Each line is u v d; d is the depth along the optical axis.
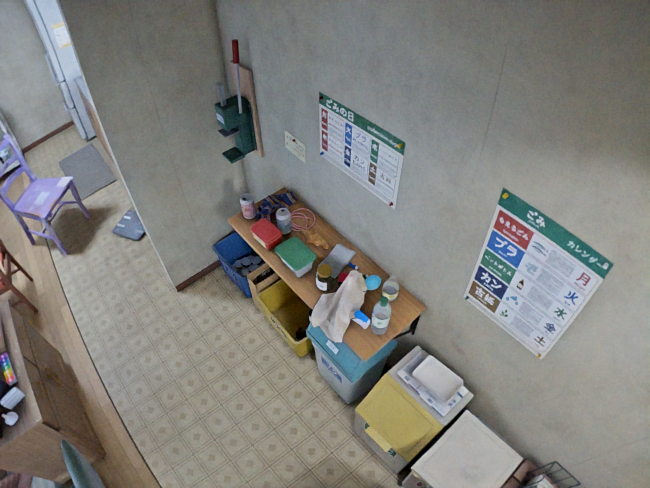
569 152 0.813
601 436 1.121
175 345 2.447
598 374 1.031
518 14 0.725
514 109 0.878
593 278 0.914
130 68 1.611
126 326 2.533
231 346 2.444
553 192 0.907
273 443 2.051
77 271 2.841
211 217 2.531
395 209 1.482
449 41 0.914
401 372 1.718
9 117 3.655
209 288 2.728
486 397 1.621
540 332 1.174
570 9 0.628
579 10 0.615
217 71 1.937
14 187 3.597
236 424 2.122
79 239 3.060
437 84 1.026
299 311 2.592
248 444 2.046
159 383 2.276
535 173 0.925
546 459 1.457
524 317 1.206
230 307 2.627
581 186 0.829
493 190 1.068
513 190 1.010
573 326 1.046
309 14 1.254
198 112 2.015
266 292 2.431
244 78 1.805
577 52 0.668
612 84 0.643
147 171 2.014
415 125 1.178
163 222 2.288
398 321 1.608
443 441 1.484
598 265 0.884
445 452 1.453
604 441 1.118
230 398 2.224
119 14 1.413
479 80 0.913
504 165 0.993
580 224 0.881
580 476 1.310
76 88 3.545
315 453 2.012
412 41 1.005
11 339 1.651
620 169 0.721
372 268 1.782
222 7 1.649
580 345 1.052
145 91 1.737
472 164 1.082
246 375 2.318
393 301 1.669
